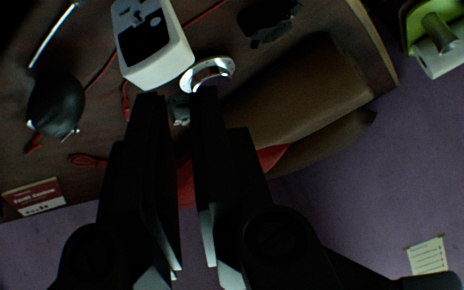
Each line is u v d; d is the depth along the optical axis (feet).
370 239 3.868
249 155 0.182
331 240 4.360
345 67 1.129
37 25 0.391
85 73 0.720
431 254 3.136
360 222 3.955
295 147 2.926
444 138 2.823
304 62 1.170
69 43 0.543
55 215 1.911
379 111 3.447
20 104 0.608
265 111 1.410
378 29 3.095
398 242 3.535
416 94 2.991
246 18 0.786
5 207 1.199
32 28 0.385
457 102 2.559
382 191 3.635
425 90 2.878
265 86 1.315
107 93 0.911
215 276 2.985
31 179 1.145
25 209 1.411
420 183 3.195
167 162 0.194
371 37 1.330
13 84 0.503
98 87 0.840
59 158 1.156
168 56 0.454
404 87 3.093
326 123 2.139
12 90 0.521
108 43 0.653
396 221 3.531
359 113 2.614
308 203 4.553
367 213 3.853
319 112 1.435
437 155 2.945
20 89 0.549
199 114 0.170
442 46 1.106
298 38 1.130
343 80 1.193
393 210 3.548
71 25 0.484
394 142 3.383
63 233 1.910
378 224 3.746
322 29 1.103
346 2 0.902
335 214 4.240
